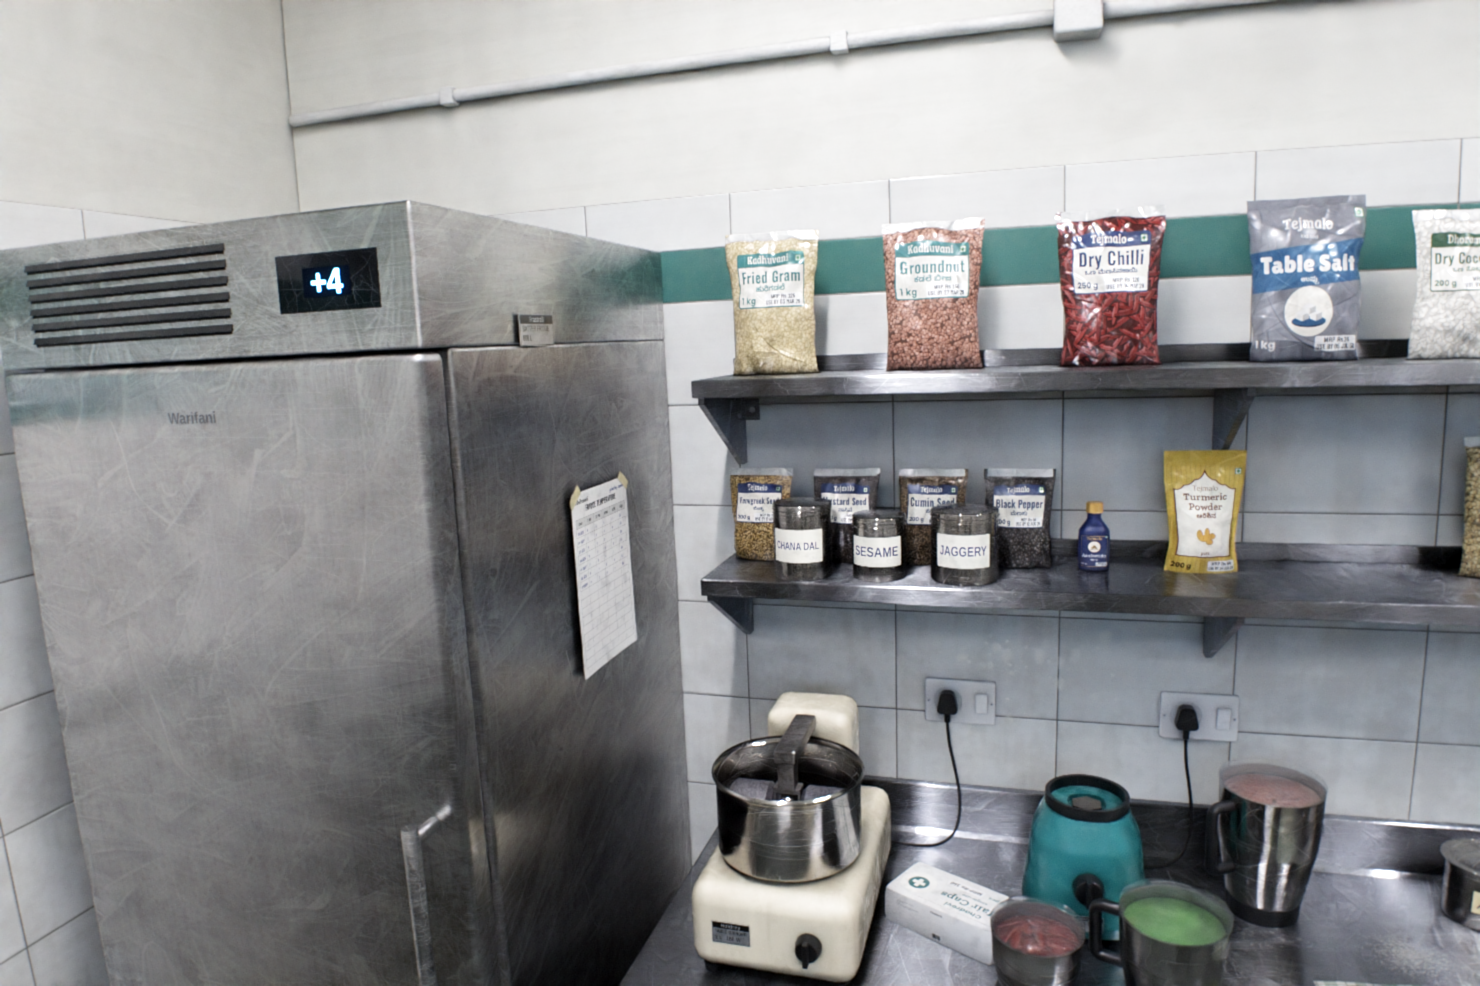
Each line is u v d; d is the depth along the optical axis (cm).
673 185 178.9
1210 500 148.8
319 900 127.2
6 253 125.8
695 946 142.8
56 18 150.0
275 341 114.3
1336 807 161.1
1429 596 132.0
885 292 170.0
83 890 155.9
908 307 156.3
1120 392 160.9
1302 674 159.4
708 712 194.5
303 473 115.8
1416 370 124.4
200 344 117.9
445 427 113.1
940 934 147.0
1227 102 149.1
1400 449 149.4
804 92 168.8
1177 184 152.9
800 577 156.5
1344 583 140.8
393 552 113.6
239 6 187.4
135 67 164.8
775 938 137.1
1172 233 154.4
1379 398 149.1
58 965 151.1
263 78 194.3
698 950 142.0
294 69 199.5
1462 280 131.4
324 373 112.4
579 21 179.0
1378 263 146.0
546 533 137.7
